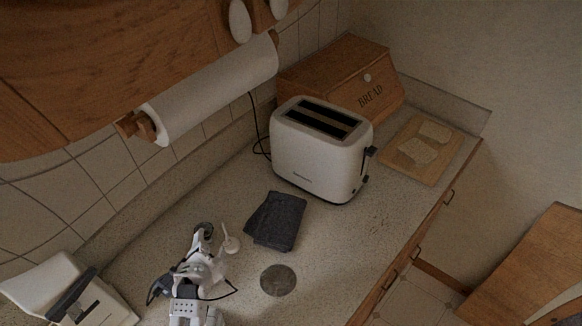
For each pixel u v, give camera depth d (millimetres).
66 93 272
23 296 494
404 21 908
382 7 922
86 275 507
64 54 266
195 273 506
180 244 797
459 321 1691
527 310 1365
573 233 1021
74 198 601
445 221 1448
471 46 859
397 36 939
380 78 929
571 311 1297
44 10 259
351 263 778
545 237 1090
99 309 611
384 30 949
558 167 937
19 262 592
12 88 259
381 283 756
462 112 974
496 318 1525
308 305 727
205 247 540
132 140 637
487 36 837
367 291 745
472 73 891
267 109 930
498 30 825
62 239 628
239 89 518
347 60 884
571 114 853
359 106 891
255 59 504
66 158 553
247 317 713
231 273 762
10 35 253
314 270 768
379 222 834
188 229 818
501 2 807
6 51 254
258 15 374
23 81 260
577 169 920
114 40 281
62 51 265
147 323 703
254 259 780
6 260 579
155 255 782
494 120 945
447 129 973
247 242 802
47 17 259
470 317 1637
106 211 690
